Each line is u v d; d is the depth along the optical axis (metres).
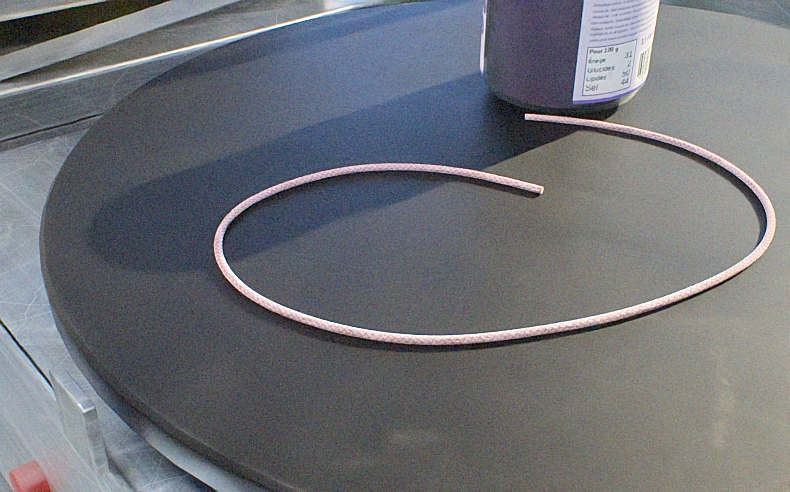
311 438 0.247
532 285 0.306
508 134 0.398
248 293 0.297
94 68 0.595
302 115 0.413
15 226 0.390
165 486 0.272
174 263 0.316
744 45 0.482
